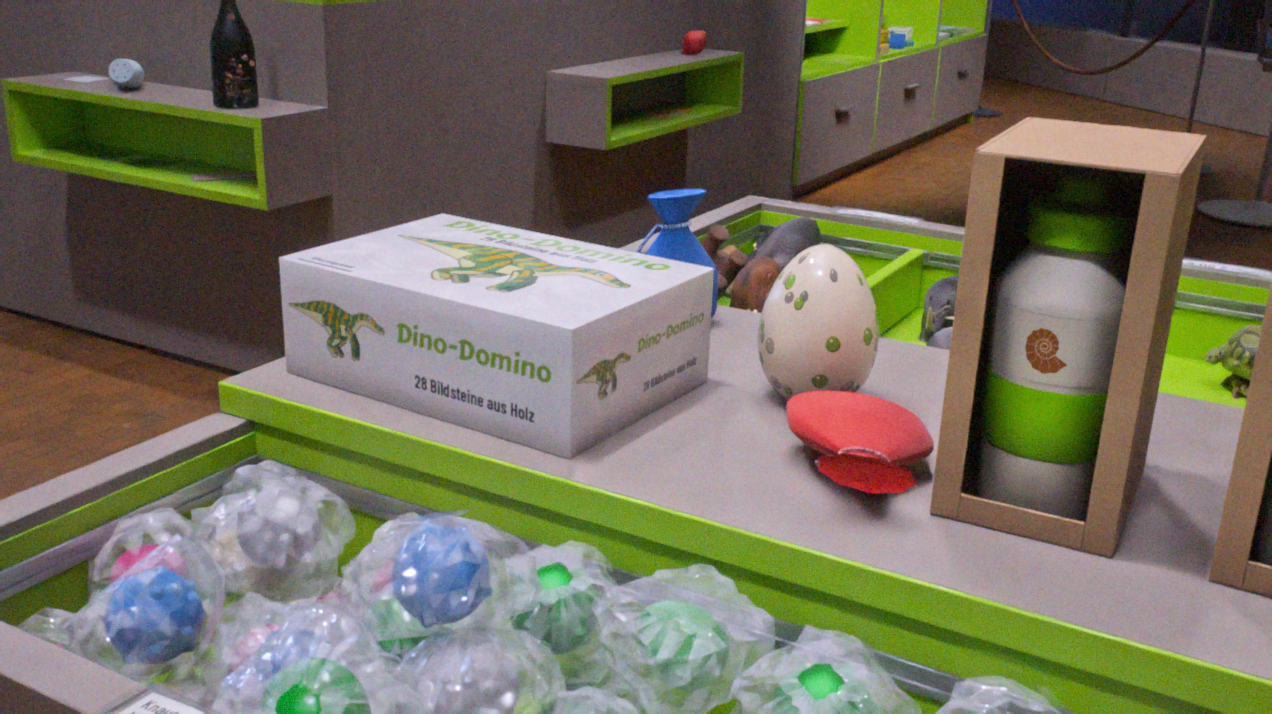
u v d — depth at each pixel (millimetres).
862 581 510
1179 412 677
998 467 545
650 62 3767
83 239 3340
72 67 3170
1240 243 4887
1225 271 1022
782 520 542
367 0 2829
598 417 606
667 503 554
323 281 652
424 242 705
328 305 655
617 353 609
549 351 582
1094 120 7714
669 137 4199
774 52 4796
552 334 578
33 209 3410
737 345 756
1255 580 495
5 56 3287
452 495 616
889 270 1066
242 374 683
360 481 646
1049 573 507
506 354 597
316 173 2797
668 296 639
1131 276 483
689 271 666
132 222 3223
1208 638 465
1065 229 505
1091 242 503
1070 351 510
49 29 3172
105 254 3313
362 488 645
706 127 4422
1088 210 504
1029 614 478
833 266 635
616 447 609
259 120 2627
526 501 588
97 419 2920
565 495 575
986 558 517
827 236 1177
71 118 3166
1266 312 466
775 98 4890
